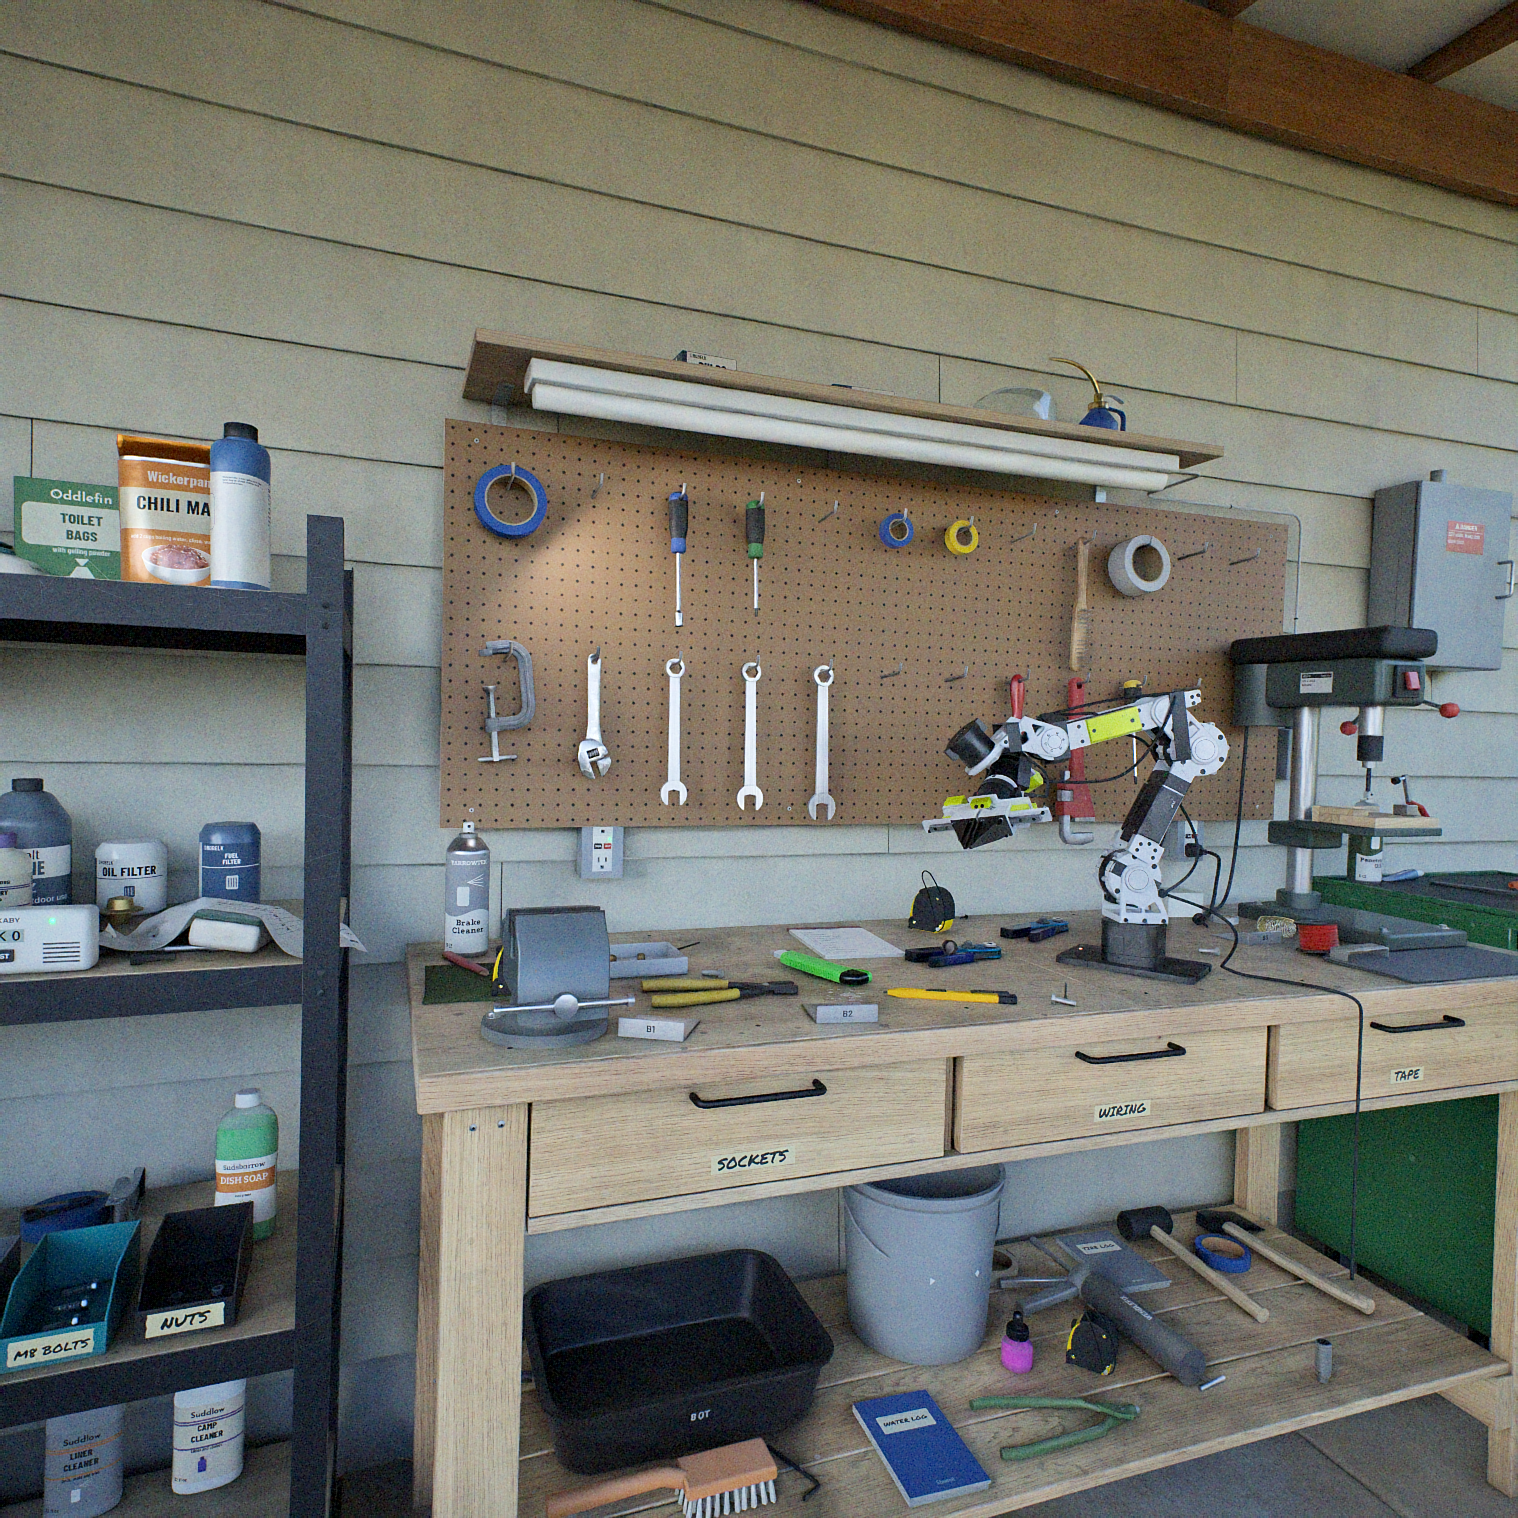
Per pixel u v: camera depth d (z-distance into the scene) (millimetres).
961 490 1929
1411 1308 1869
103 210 1477
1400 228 2382
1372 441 2386
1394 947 1780
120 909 1345
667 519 1726
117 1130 1532
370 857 1633
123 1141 1534
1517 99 2421
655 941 1685
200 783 1550
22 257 1441
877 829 1963
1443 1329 1808
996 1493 1382
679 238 1775
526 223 1680
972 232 1979
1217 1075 1468
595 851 1712
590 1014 1087
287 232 1558
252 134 1538
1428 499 2289
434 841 1668
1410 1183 2088
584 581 1680
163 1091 1554
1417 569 2288
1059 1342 1720
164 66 1490
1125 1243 2057
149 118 1491
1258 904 2055
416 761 1651
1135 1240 2053
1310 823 1939
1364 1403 1607
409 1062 1679
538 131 1680
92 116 1466
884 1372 1627
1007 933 1790
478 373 1529
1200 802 2173
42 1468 1541
